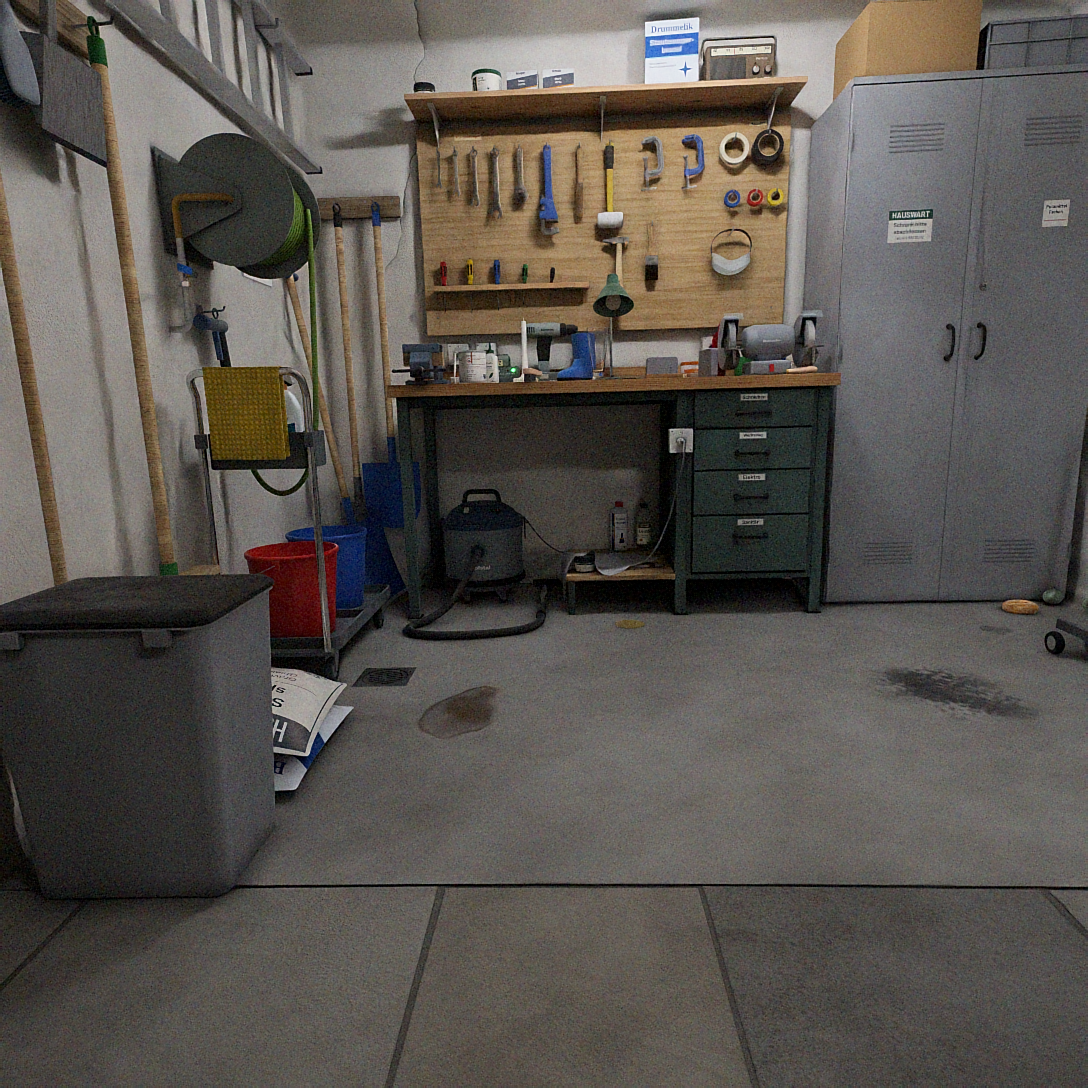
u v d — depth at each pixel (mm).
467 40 2995
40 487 1432
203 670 1167
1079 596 2888
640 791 1562
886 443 2813
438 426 3316
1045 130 2595
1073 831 1392
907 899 1213
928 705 1964
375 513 3305
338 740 1841
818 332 2968
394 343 3255
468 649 2506
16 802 1465
